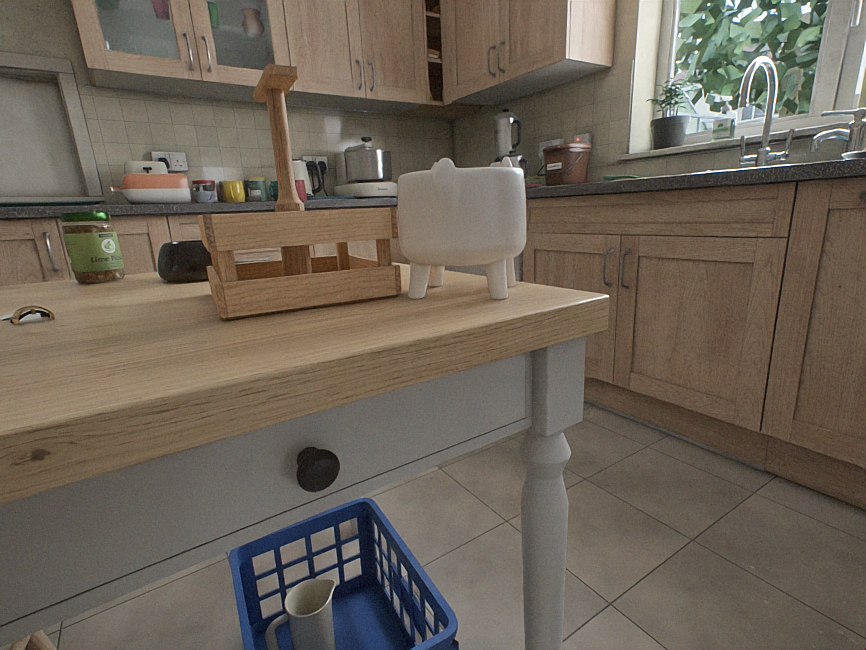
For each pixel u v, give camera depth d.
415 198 0.483
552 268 1.950
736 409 1.424
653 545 1.164
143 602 1.070
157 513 0.324
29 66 2.025
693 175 1.371
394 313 0.467
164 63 2.024
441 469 1.533
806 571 1.073
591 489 1.394
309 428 0.376
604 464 1.521
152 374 0.317
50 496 0.289
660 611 0.982
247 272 0.644
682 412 1.641
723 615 0.969
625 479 1.436
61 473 0.258
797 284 1.240
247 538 0.366
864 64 1.644
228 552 1.208
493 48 2.349
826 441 1.251
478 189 0.465
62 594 0.303
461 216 0.469
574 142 2.382
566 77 2.323
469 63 2.538
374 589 1.062
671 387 1.588
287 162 0.546
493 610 0.998
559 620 0.610
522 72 2.227
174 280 0.754
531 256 2.029
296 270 0.569
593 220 1.739
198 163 2.428
